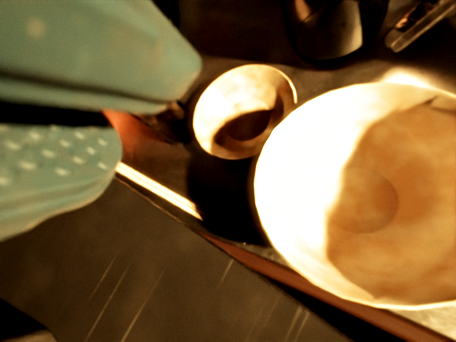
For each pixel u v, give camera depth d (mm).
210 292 179
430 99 138
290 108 210
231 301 171
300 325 152
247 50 271
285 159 178
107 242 229
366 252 159
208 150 226
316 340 147
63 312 224
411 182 164
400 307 114
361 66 217
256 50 267
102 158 52
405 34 166
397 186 170
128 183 282
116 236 227
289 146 175
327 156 186
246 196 222
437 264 132
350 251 162
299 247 155
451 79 188
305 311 154
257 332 160
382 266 148
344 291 125
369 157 178
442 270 126
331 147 184
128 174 279
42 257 255
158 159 275
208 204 235
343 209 179
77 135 52
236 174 232
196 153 257
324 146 184
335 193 184
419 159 160
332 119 171
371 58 216
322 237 171
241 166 233
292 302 158
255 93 241
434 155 153
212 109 251
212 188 238
